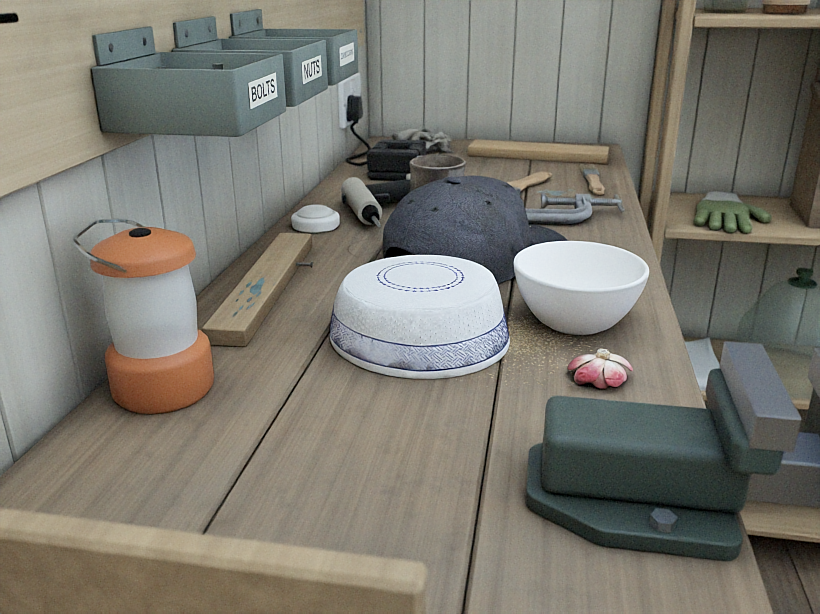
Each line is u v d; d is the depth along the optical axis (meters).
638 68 1.562
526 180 1.302
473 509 0.542
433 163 1.163
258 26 0.997
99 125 0.667
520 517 0.533
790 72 1.513
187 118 0.648
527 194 1.275
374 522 0.529
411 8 1.597
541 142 1.640
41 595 0.357
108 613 0.354
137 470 0.585
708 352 1.682
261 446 0.613
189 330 0.658
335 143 1.456
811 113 1.451
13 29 0.553
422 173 1.098
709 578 0.479
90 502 0.551
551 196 1.262
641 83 1.572
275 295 0.870
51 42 0.596
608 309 0.747
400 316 0.701
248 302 0.825
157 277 0.620
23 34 0.564
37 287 0.618
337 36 0.914
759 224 1.437
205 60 0.749
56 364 0.650
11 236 0.584
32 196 0.604
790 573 1.675
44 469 0.587
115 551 0.337
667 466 0.503
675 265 1.712
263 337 0.792
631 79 1.573
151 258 0.608
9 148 0.557
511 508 0.542
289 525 0.527
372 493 0.558
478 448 0.609
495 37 1.589
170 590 0.340
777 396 0.477
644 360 0.741
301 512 0.539
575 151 1.472
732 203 1.498
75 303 0.671
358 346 0.726
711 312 1.742
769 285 1.691
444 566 0.490
